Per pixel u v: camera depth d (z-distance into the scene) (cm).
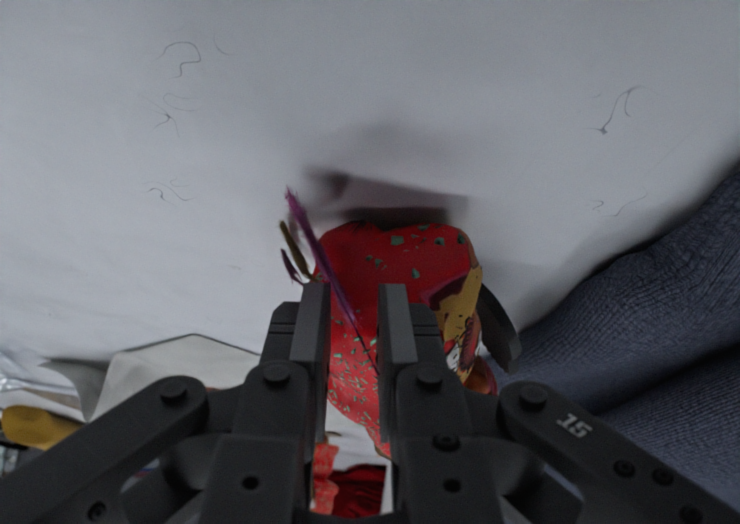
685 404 17.6
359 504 148.8
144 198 18.0
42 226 20.7
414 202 16.9
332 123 13.7
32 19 10.7
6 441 571.6
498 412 9.4
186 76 12.4
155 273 24.3
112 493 7.7
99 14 10.6
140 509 9.1
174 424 8.6
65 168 16.5
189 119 13.9
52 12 10.5
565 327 21.1
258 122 13.9
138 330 33.9
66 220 20.0
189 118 13.9
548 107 12.4
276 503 6.6
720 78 10.7
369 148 14.6
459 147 14.2
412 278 15.8
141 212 18.9
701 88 11.1
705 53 10.1
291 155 15.1
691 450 18.0
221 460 7.3
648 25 9.8
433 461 7.3
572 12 9.8
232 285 24.8
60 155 15.8
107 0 10.3
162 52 11.7
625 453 7.9
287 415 8.9
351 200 17.1
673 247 15.6
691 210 15.8
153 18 10.7
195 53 11.7
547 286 22.2
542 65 11.2
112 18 10.7
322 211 17.9
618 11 9.6
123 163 16.0
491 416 9.6
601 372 22.1
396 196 16.7
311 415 10.1
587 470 7.7
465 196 16.4
